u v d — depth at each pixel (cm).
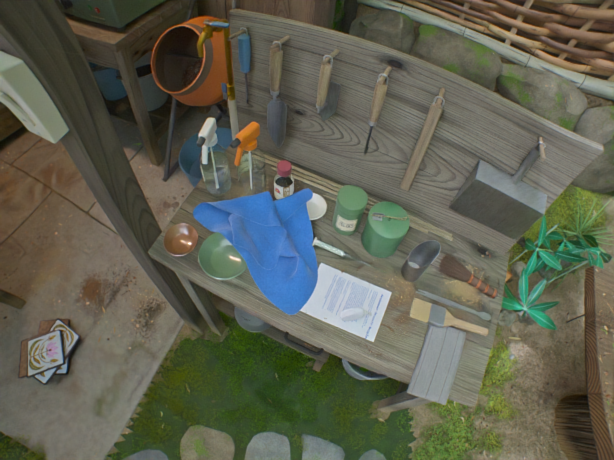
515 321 150.4
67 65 40.9
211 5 155.4
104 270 153.9
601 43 116.9
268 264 83.0
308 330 75.9
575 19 116.5
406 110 69.7
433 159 76.3
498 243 85.9
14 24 34.4
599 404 72.1
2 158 186.9
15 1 33.9
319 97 68.6
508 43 132.2
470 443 123.1
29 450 112.3
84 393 123.1
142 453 113.8
